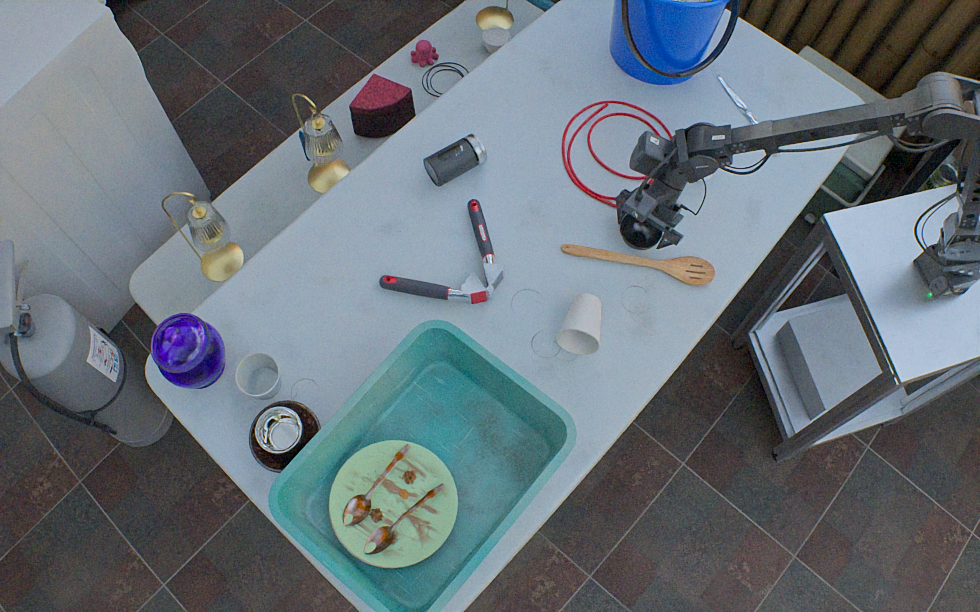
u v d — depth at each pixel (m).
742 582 1.853
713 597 1.839
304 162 1.870
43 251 1.746
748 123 1.551
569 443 1.152
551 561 1.886
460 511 1.217
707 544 1.897
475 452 1.259
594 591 1.852
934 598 1.816
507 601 1.844
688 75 1.536
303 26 2.657
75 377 1.553
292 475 1.137
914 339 1.372
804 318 1.893
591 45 1.640
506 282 1.394
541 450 1.260
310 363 1.329
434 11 2.679
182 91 2.537
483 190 1.477
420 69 1.995
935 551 1.869
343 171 1.848
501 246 1.425
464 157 1.443
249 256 1.759
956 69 1.906
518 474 1.243
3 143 1.475
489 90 1.583
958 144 1.599
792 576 1.855
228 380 1.315
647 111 1.553
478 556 1.081
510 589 1.857
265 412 1.233
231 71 2.571
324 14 2.681
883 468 1.971
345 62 2.577
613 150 1.518
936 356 1.356
